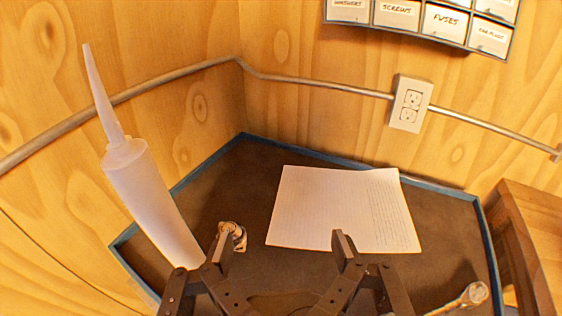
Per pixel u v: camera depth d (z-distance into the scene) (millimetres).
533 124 258
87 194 245
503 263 451
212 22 397
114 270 301
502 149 328
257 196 412
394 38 347
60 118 184
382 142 486
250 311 82
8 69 100
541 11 151
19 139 132
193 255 239
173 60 345
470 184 413
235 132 610
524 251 210
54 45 146
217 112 513
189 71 368
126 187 144
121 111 279
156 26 284
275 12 424
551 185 271
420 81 333
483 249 265
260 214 374
